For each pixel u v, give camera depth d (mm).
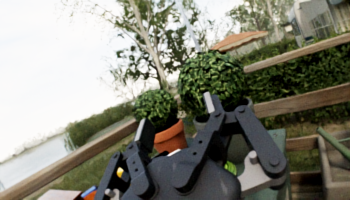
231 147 314
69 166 345
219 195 66
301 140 747
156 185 87
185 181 73
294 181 839
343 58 1512
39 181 277
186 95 336
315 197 657
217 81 272
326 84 1624
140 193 78
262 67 737
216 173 78
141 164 102
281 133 362
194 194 73
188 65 312
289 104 738
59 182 3762
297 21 3963
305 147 741
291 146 795
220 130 105
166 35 11323
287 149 817
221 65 279
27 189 248
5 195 204
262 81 2176
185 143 485
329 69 1563
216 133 100
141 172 95
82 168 4633
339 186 357
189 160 87
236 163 330
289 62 1972
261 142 78
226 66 291
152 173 98
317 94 629
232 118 112
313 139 699
